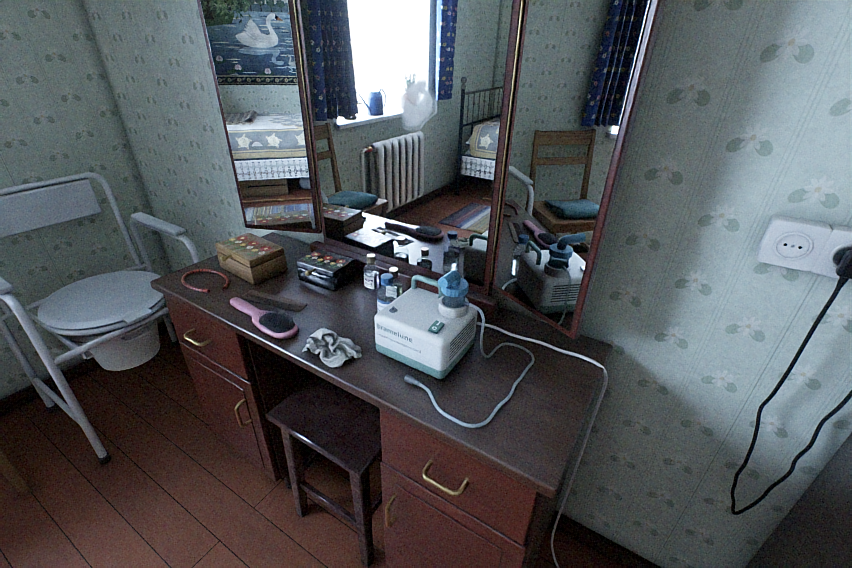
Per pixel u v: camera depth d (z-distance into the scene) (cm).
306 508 129.9
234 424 125.6
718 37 62.9
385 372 82.9
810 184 64.3
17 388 165.4
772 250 68.0
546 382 81.2
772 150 65.0
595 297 91.1
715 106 66.5
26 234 154.3
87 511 130.4
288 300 104.5
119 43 147.4
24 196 140.4
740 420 85.3
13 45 137.7
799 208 66.2
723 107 66.0
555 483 62.5
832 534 70.0
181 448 151.0
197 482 139.5
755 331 77.0
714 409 87.3
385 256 112.6
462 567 87.5
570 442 69.0
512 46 73.6
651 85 69.8
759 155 66.1
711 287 77.9
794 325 73.3
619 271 85.9
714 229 73.7
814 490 79.8
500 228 89.7
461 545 84.0
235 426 125.9
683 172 72.6
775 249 67.5
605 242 84.9
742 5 60.1
